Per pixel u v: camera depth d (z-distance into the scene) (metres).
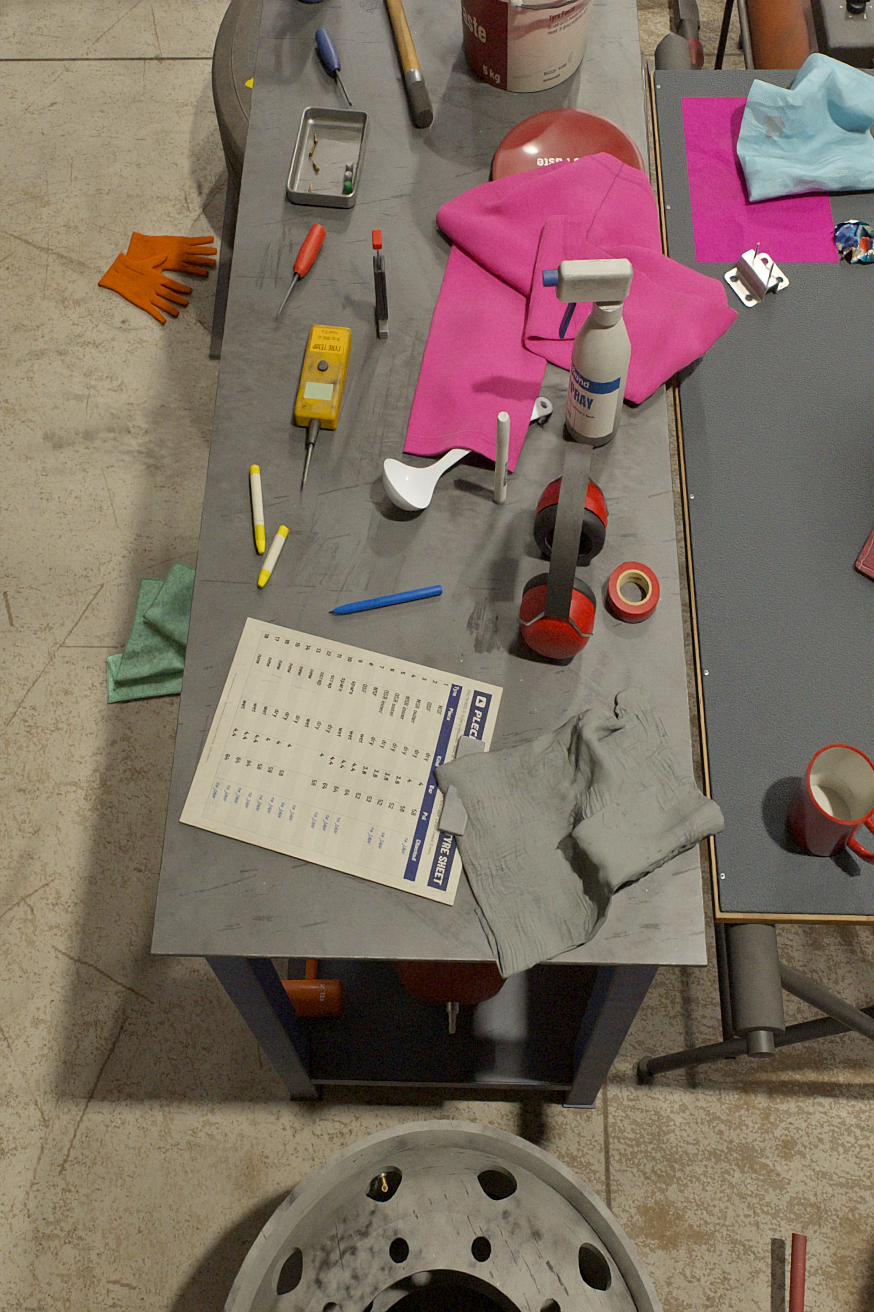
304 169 1.658
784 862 1.315
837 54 2.333
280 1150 1.998
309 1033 1.916
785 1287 1.892
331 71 1.725
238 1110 2.026
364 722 1.311
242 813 1.272
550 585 1.224
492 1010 1.922
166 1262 1.934
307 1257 1.430
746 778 1.357
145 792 2.267
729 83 1.816
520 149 1.645
